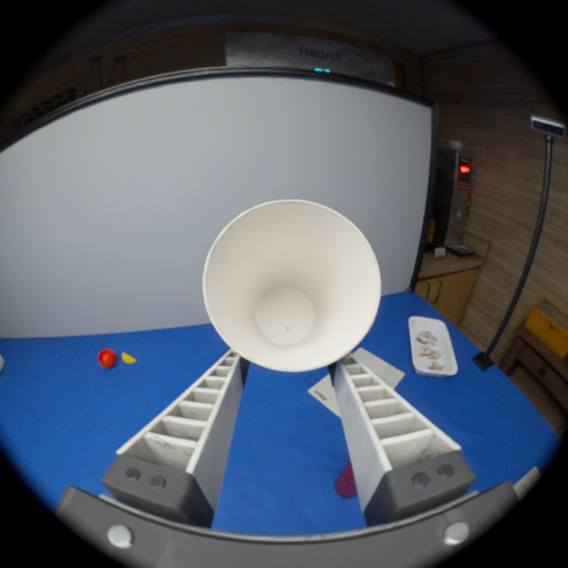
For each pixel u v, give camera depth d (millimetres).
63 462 252
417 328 659
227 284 127
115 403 435
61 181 426
